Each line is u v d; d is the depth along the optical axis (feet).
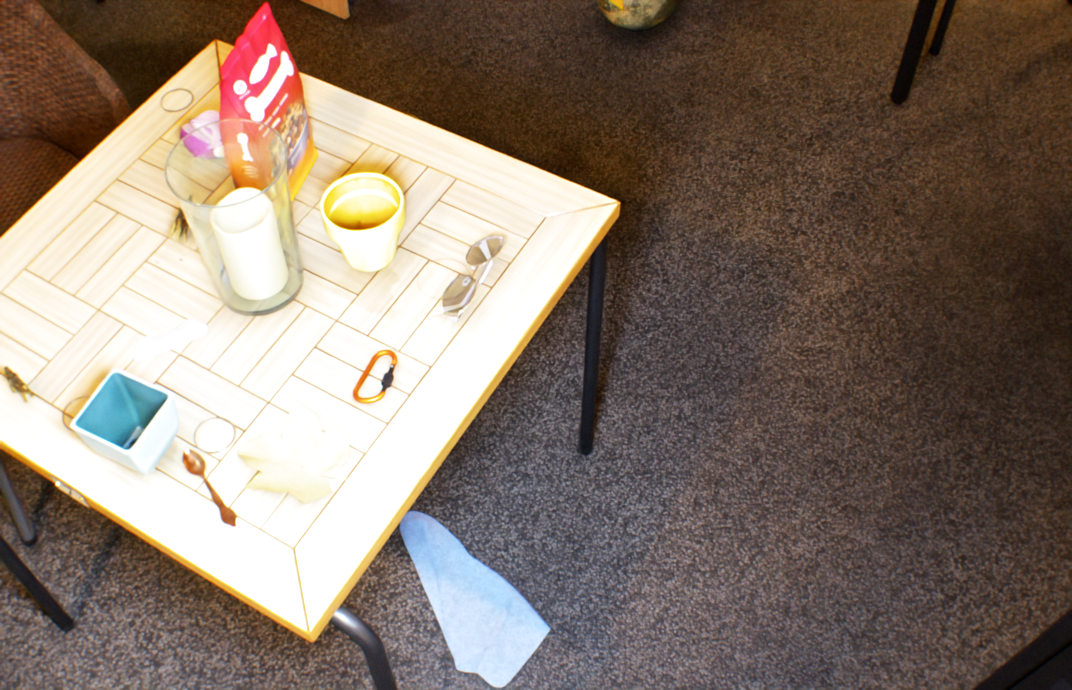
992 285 7.971
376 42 9.425
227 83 4.445
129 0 9.794
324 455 4.339
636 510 6.930
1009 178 8.592
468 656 6.353
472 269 4.875
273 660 6.348
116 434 4.304
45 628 6.420
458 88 9.093
